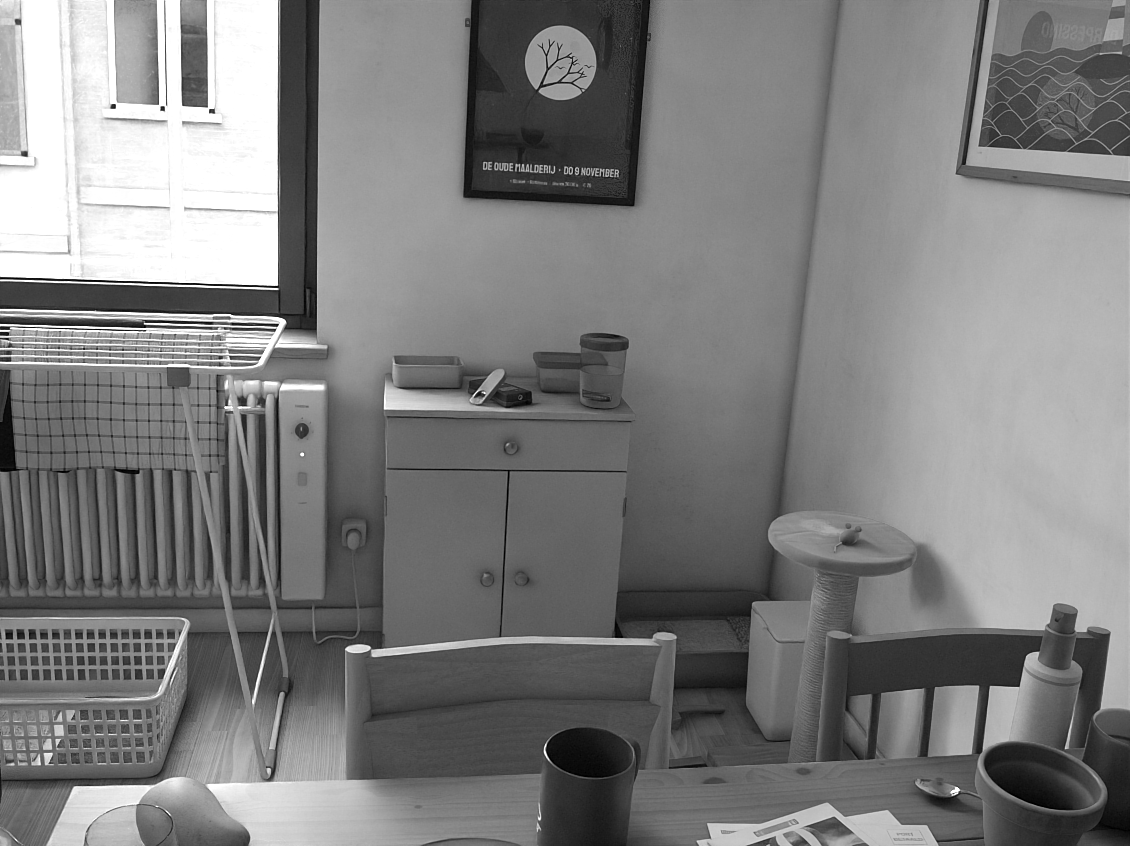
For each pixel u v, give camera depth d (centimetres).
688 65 266.5
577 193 270.0
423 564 254.0
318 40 268.3
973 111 202.8
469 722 115.9
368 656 111.2
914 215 227.8
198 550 267.6
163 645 277.7
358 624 285.9
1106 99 163.9
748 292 285.3
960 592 206.4
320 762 232.4
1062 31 175.0
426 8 253.1
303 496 267.5
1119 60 160.8
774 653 245.5
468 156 262.4
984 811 96.4
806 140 276.5
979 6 199.1
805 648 222.0
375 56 254.3
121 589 269.9
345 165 260.1
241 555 277.6
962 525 206.3
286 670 265.0
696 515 300.8
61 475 256.9
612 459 254.2
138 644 277.2
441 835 97.1
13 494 263.8
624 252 277.0
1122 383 160.9
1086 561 168.6
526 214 270.4
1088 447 168.8
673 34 263.8
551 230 272.5
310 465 265.6
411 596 255.7
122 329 223.2
